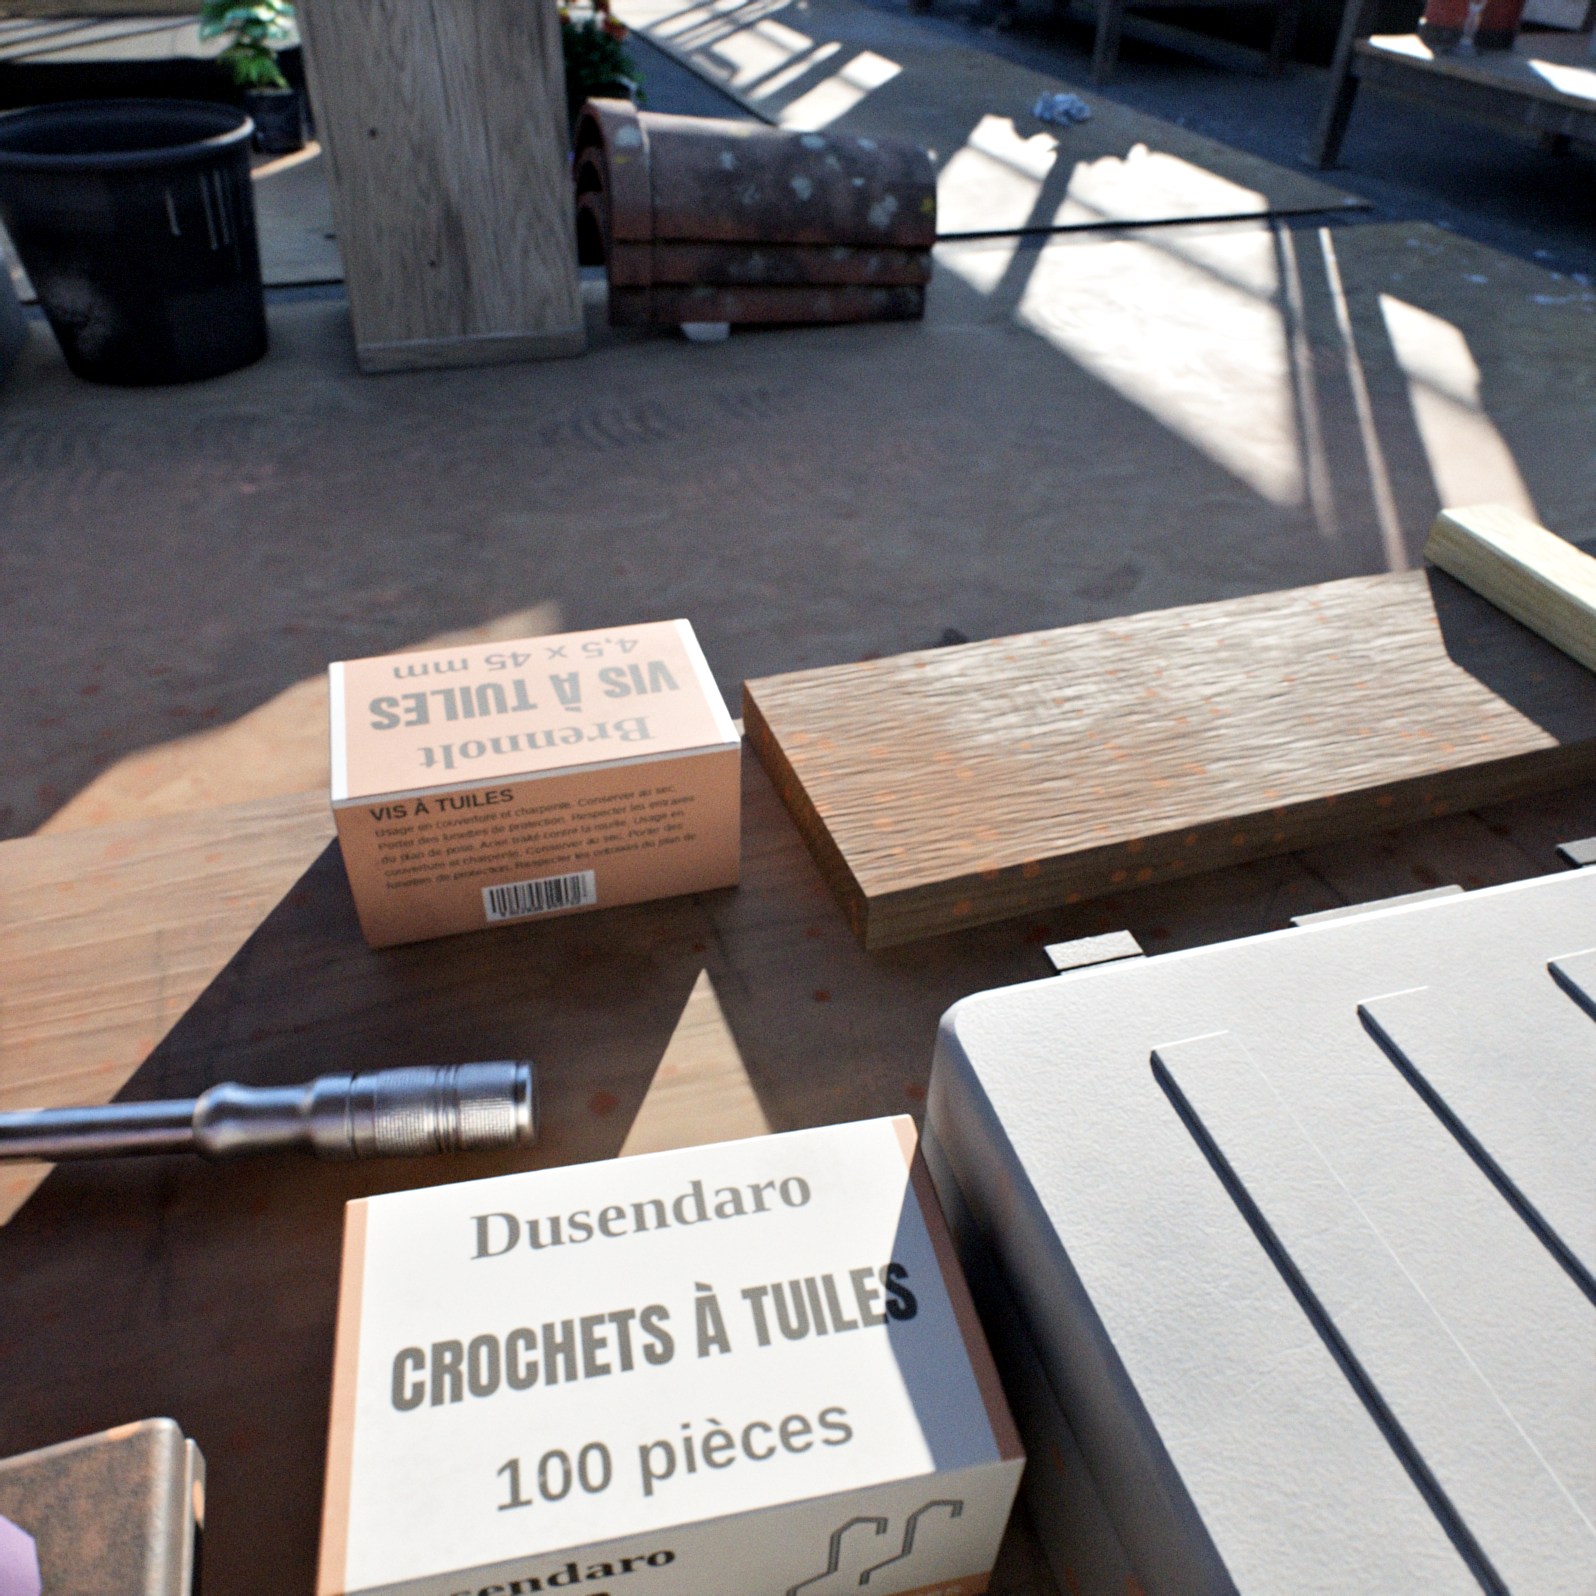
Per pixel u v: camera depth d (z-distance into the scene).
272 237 1.906
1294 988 0.339
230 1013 0.441
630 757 0.446
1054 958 0.365
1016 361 1.564
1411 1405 0.249
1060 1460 0.288
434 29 1.298
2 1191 0.384
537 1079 0.405
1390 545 1.199
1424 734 0.543
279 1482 0.320
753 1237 0.299
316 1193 0.386
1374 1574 0.227
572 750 0.448
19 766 0.887
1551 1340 0.263
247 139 1.377
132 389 1.428
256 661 0.998
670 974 0.460
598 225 1.531
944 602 1.096
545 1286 0.288
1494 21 2.233
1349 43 2.346
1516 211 2.237
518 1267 0.292
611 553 1.151
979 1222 0.317
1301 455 1.359
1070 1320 0.270
